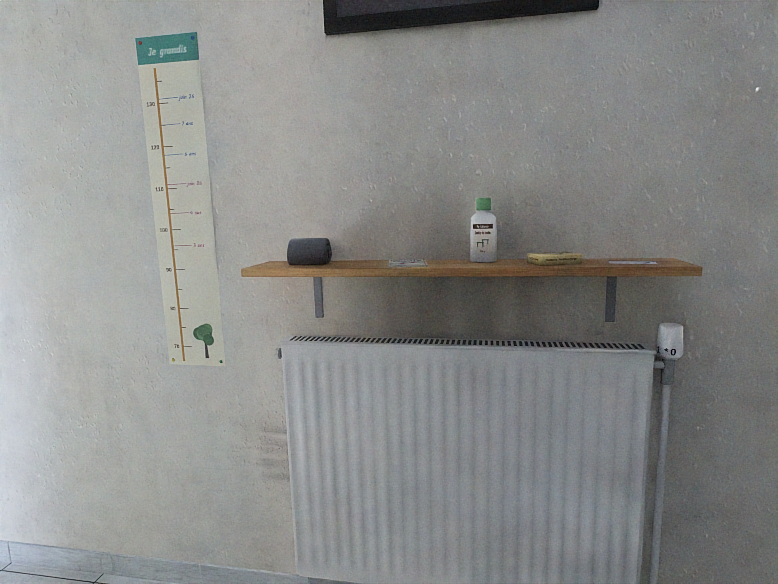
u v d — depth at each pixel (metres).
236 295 1.254
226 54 1.155
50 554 1.505
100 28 1.202
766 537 1.114
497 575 1.152
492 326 1.148
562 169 1.063
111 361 1.357
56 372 1.397
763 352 1.051
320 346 1.140
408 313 1.180
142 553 1.449
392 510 1.180
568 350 1.034
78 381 1.388
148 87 1.203
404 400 1.128
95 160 1.264
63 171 1.286
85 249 1.313
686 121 1.005
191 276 1.267
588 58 1.018
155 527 1.424
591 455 1.065
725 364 1.069
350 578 1.230
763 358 1.053
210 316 1.277
